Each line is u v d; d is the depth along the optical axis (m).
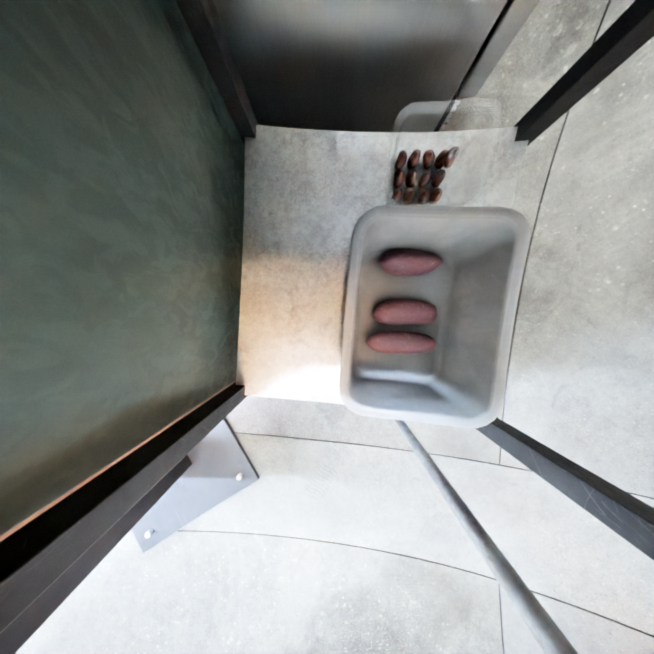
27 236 0.163
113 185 0.210
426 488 0.655
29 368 0.167
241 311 0.421
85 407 0.201
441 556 0.665
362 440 0.654
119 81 0.221
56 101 0.180
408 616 0.678
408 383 0.403
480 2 0.312
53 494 0.193
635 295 0.601
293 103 0.423
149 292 0.248
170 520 0.678
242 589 0.695
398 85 0.385
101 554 0.448
